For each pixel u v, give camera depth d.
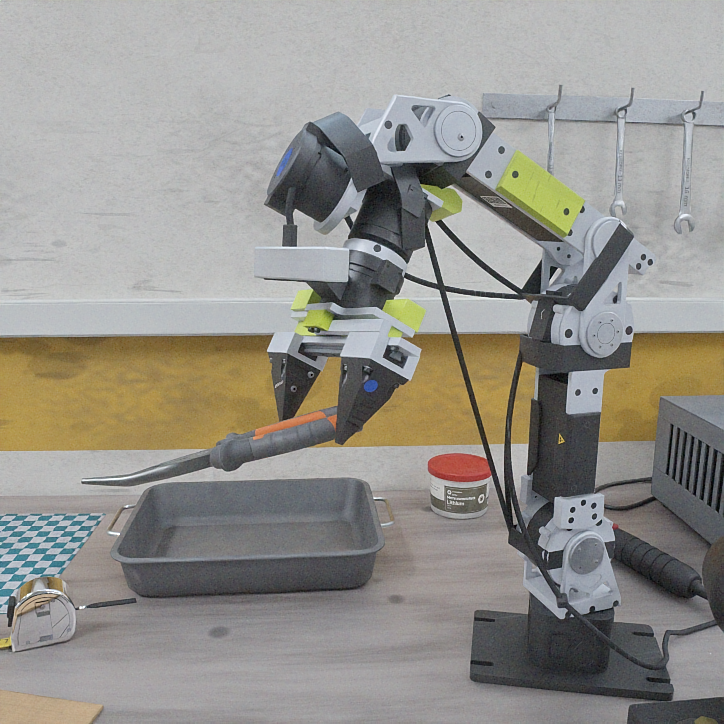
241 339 1.184
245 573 0.870
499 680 0.711
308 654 0.764
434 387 1.224
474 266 1.186
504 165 0.587
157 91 1.094
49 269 1.139
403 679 0.722
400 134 0.598
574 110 1.139
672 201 1.186
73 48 1.072
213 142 1.116
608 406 1.254
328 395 1.214
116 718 0.656
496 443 1.253
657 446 1.169
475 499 1.115
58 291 1.147
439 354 1.213
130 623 0.819
